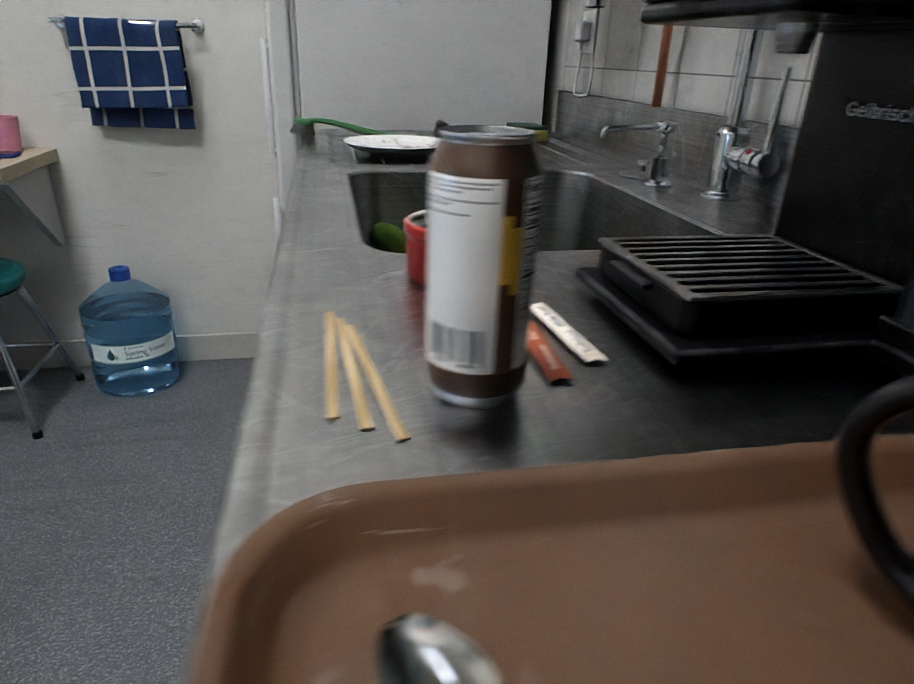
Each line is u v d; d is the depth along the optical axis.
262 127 2.080
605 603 0.205
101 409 2.014
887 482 0.262
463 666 0.175
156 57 1.865
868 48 0.415
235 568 0.189
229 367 2.308
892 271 0.405
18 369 2.240
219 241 2.203
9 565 1.403
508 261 0.286
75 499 1.613
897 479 0.263
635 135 1.158
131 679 1.161
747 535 0.237
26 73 1.896
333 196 0.786
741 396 0.344
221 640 0.167
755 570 0.221
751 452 0.255
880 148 0.409
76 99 1.948
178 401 2.075
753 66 0.780
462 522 0.229
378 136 1.252
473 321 0.296
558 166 1.065
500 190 0.271
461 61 1.487
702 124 0.951
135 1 1.875
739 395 0.345
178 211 2.137
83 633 1.248
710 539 0.235
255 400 0.320
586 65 1.377
